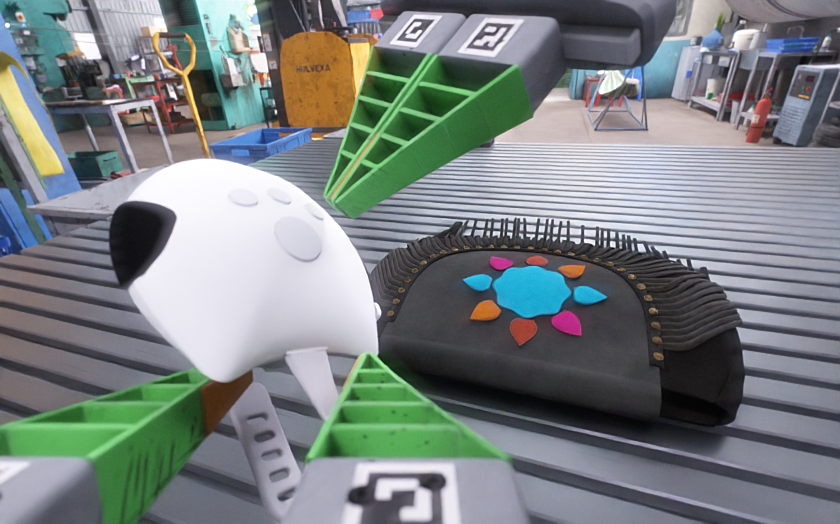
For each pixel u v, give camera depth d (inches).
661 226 20.03
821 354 11.71
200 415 4.64
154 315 4.52
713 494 8.30
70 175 101.59
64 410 4.05
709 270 16.16
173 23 250.81
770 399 10.38
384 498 2.68
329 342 5.68
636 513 8.04
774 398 10.37
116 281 17.84
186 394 4.40
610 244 18.57
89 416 4.19
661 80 293.43
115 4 380.39
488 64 5.63
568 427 9.94
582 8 5.28
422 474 2.89
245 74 277.97
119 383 12.09
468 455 3.52
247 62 278.68
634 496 8.62
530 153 34.56
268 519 8.31
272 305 4.99
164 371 12.78
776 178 25.72
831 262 16.17
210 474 9.55
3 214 89.74
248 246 5.10
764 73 187.15
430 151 5.91
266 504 5.27
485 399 10.83
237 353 4.56
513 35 5.59
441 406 11.05
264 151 89.49
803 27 176.70
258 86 291.34
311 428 10.28
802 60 178.11
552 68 5.74
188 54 252.06
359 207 6.25
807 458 8.88
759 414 9.96
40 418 3.90
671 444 9.36
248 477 9.17
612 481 8.68
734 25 239.80
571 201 23.78
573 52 5.65
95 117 316.28
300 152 39.65
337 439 3.63
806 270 16.05
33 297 16.95
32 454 3.72
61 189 99.99
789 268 16.22
